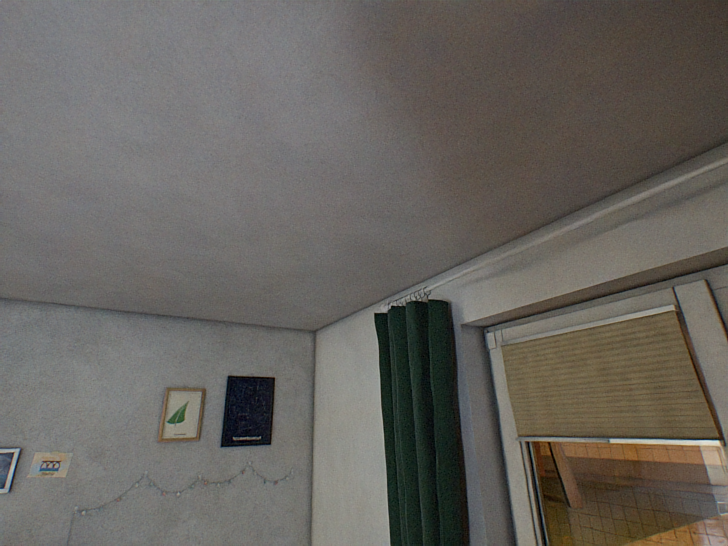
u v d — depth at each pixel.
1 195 1.133
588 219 1.076
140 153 0.974
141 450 2.086
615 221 1.183
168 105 0.832
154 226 1.325
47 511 1.828
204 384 2.349
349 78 0.777
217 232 1.375
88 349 2.109
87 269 1.663
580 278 1.243
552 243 1.348
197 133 0.912
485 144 0.971
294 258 1.603
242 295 2.036
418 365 1.492
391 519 1.454
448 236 1.446
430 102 0.840
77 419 1.991
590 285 1.212
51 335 2.047
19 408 1.893
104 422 2.043
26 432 1.878
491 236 1.454
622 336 1.196
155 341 2.288
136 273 1.717
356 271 1.755
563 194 1.195
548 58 0.745
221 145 0.953
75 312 2.133
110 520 1.932
